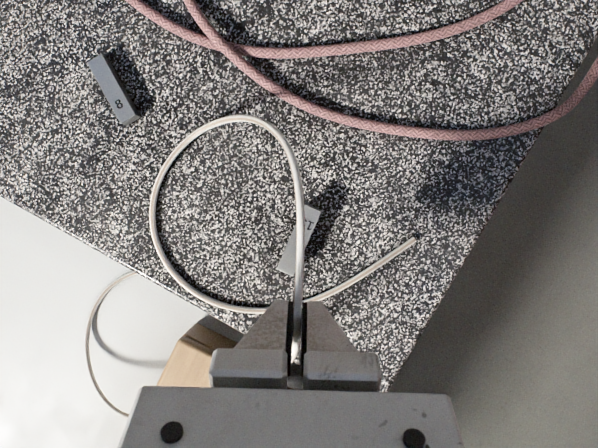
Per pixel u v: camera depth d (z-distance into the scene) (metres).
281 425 0.140
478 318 1.227
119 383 0.348
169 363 0.304
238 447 0.134
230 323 0.264
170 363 0.304
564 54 0.246
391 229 0.256
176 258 0.263
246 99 0.256
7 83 0.262
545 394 1.230
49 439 0.353
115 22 0.257
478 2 0.247
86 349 0.339
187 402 0.145
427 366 1.241
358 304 0.260
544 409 1.232
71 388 0.350
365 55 0.252
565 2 0.245
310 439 0.136
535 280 1.214
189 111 0.258
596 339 1.215
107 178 0.263
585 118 1.184
